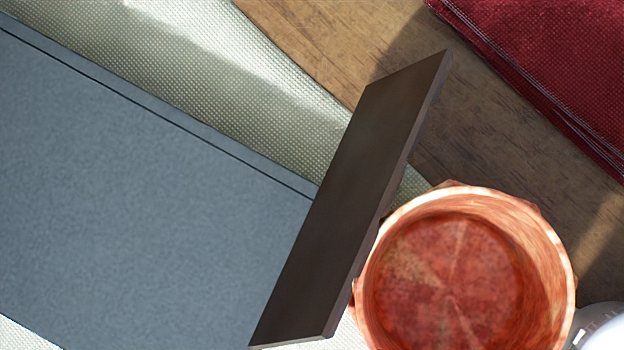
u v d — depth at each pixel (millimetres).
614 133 675
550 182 687
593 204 686
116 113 660
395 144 605
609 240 686
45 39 661
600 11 676
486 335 675
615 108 675
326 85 689
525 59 676
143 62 688
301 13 690
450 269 676
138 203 659
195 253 658
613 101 675
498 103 688
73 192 659
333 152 687
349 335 684
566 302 593
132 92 660
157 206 658
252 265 657
